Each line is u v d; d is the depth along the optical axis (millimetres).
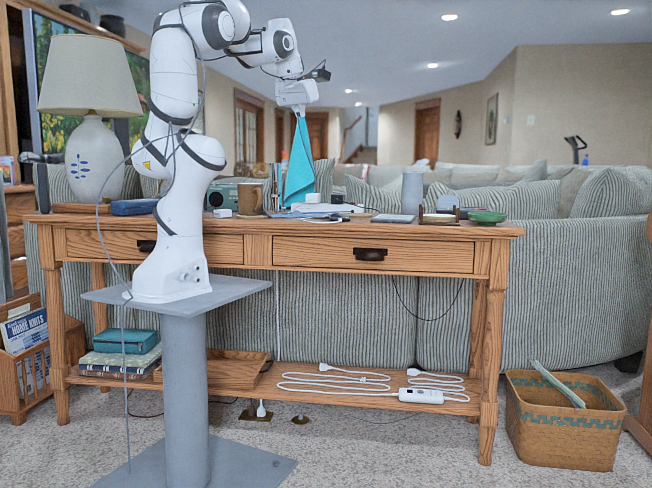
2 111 3305
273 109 11532
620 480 1432
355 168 5927
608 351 1975
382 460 1516
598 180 2093
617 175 2058
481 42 5929
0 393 1661
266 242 1489
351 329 1888
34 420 1728
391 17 4968
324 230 1437
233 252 1507
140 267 1205
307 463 1497
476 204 1893
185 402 1292
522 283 1817
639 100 5926
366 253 1428
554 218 1970
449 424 1732
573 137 5733
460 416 1788
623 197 2077
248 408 1830
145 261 1218
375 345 1885
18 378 1747
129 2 4593
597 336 1934
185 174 1183
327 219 1509
